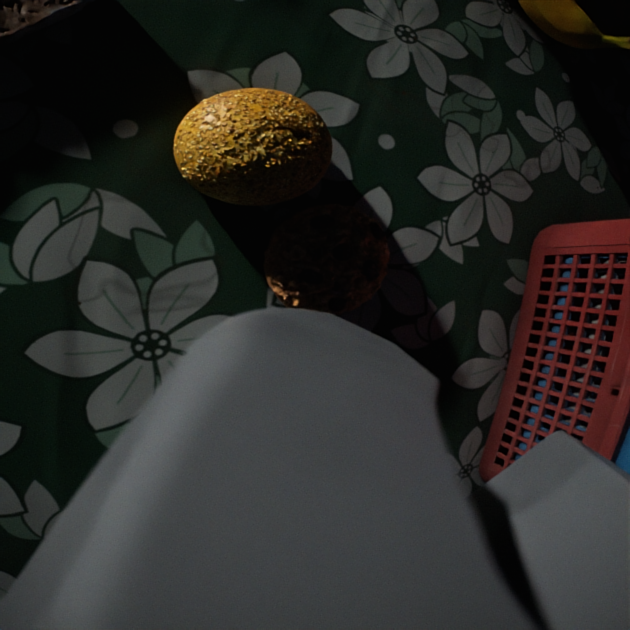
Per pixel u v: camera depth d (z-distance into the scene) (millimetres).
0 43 173
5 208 203
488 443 404
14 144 197
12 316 216
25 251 212
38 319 222
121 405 251
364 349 57
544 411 363
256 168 224
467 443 396
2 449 223
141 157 229
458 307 356
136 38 208
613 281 320
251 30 236
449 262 343
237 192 232
